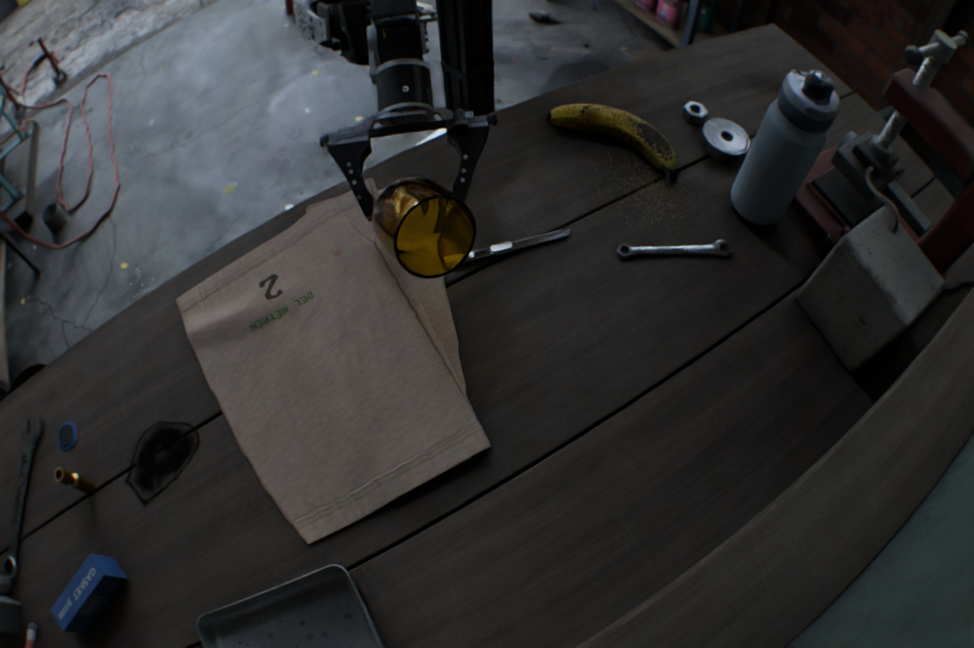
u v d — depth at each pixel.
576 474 0.523
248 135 1.865
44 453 0.526
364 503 0.509
